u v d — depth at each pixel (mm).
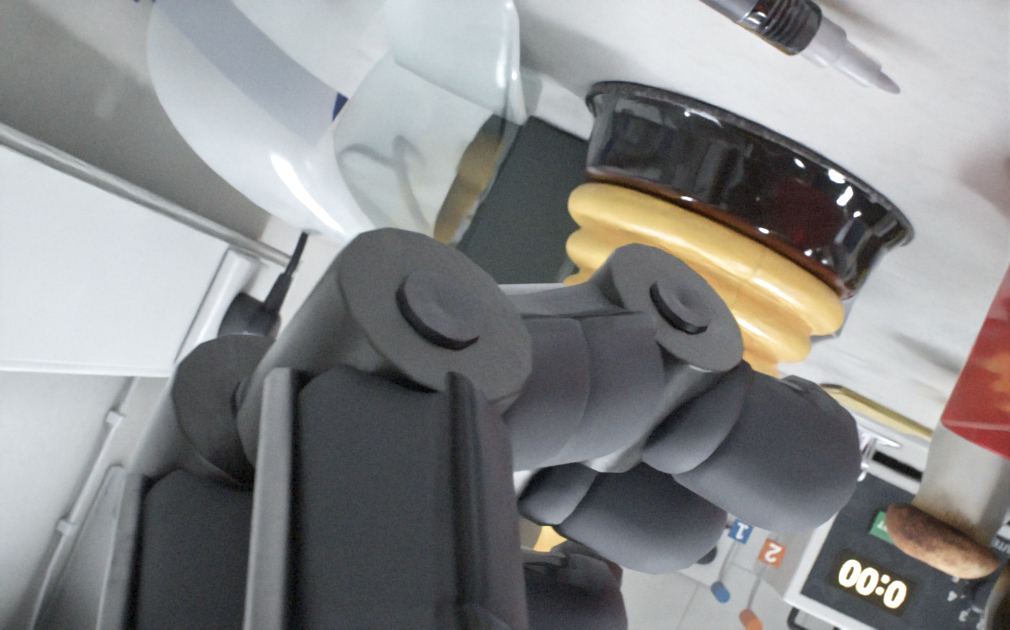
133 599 77
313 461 66
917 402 781
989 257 354
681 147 346
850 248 352
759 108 321
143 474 83
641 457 94
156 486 81
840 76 268
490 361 73
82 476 861
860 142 307
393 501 63
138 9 630
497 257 469
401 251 75
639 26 301
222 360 85
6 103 549
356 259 72
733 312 348
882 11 223
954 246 362
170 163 765
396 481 64
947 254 375
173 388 82
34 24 541
